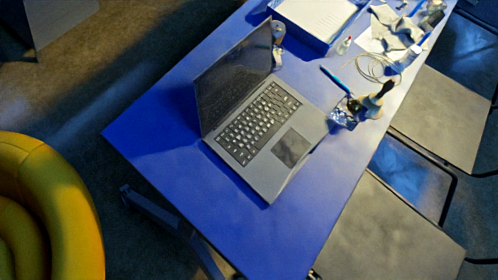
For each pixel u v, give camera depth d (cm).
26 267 110.6
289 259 94.2
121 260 155.6
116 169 179.5
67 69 214.3
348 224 128.3
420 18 152.6
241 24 144.5
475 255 164.9
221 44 137.5
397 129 153.1
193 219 98.8
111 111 199.0
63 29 212.9
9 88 204.1
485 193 182.9
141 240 160.8
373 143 115.9
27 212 121.4
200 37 235.6
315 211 101.9
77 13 214.7
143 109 118.6
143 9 248.1
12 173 113.5
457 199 180.2
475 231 171.4
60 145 185.4
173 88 124.2
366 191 135.9
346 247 123.8
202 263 134.4
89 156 182.8
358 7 153.4
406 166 189.3
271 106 120.4
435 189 182.7
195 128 115.5
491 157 195.3
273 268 92.7
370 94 121.0
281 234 97.7
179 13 247.7
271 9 142.5
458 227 172.0
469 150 148.6
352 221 129.1
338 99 125.3
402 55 139.3
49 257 115.5
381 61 136.5
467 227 172.3
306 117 118.6
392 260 122.5
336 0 155.2
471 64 234.8
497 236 170.6
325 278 117.8
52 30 206.1
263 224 99.0
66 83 208.3
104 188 173.6
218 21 245.3
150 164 107.5
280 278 91.4
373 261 122.0
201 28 240.5
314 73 131.6
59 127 191.5
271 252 94.9
